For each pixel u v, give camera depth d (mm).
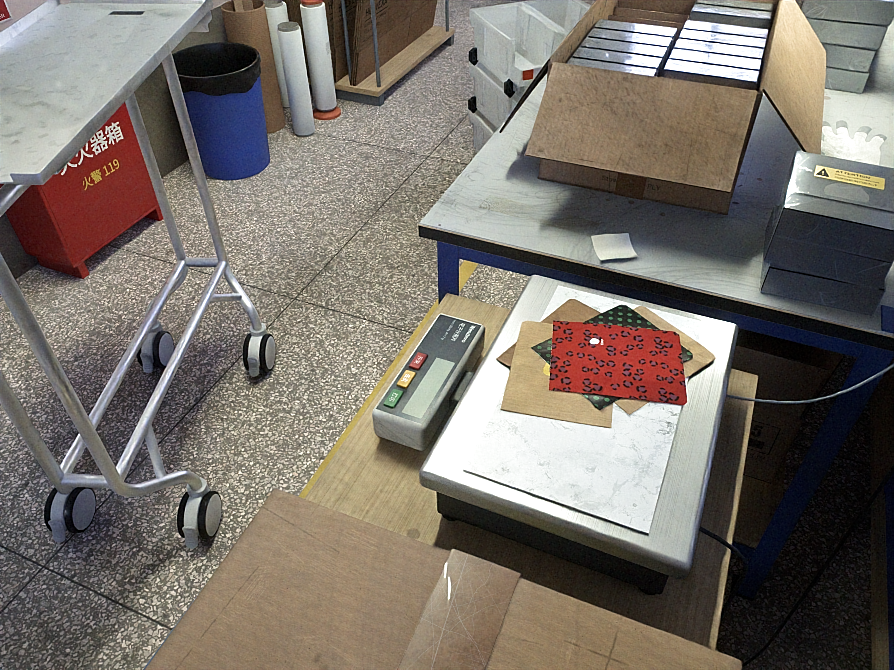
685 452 795
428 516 859
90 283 2272
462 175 1267
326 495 884
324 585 453
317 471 1708
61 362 2002
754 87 1168
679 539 714
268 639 428
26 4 2087
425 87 3382
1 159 1001
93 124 1055
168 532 1588
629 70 1164
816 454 1144
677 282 1030
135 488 1404
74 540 1576
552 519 736
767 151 1320
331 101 3101
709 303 1023
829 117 1422
